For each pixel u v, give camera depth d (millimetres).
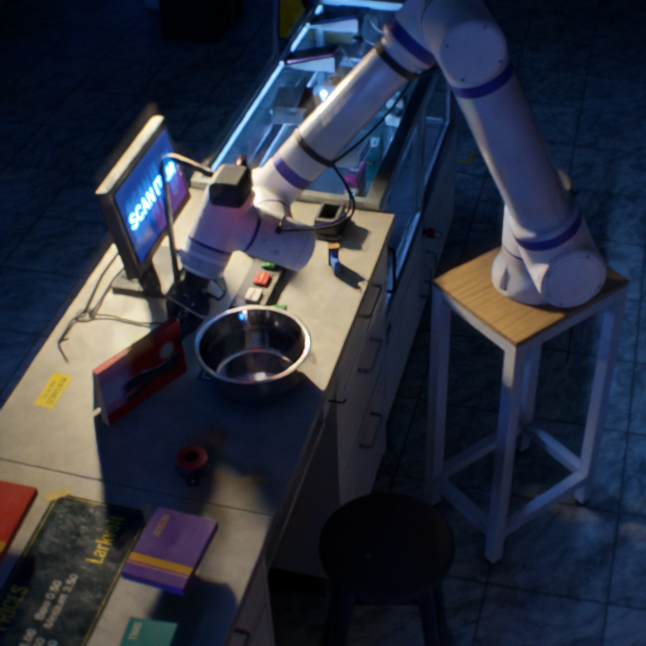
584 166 4705
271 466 2205
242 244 2320
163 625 1863
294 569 3035
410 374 3754
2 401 3702
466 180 4638
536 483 3369
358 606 3047
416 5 2230
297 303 2587
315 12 3667
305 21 3696
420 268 3651
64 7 6120
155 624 1865
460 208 4484
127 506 2133
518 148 2260
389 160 3002
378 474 3418
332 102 2348
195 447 2207
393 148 3048
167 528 2014
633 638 2925
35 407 2347
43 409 2342
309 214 2858
